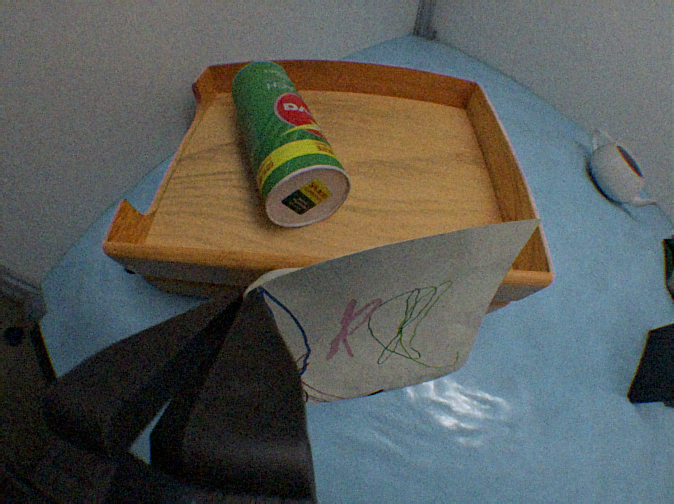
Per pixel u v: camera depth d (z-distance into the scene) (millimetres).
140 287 264
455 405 227
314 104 291
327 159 172
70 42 133
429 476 197
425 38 565
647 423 191
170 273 186
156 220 219
